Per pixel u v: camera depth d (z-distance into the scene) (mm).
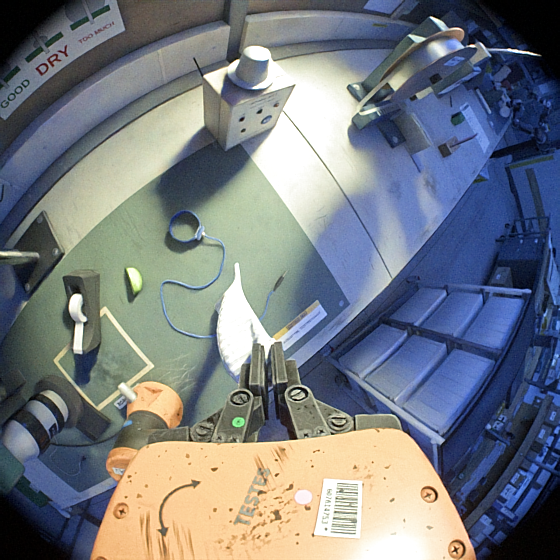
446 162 607
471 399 571
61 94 200
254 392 95
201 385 430
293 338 478
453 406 602
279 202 450
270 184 442
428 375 874
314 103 458
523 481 1030
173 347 411
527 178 2129
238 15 260
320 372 1531
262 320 457
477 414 528
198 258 415
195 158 397
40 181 294
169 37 248
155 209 385
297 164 457
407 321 1260
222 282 430
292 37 392
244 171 426
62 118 231
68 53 136
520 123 721
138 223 378
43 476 290
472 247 2023
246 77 251
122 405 383
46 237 308
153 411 331
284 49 418
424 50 166
